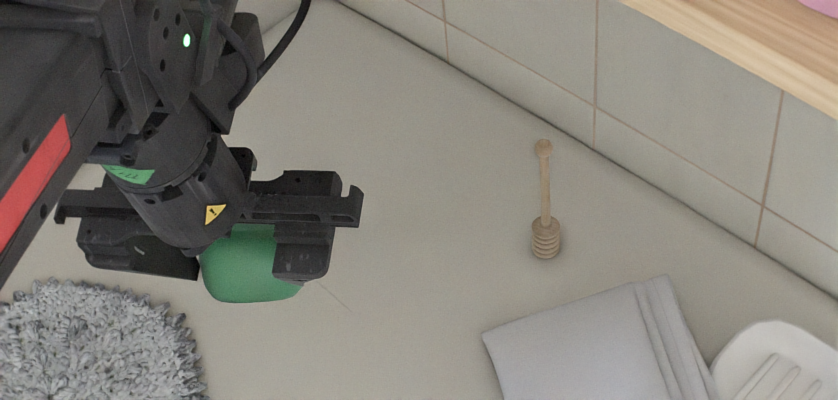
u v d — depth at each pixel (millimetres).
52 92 460
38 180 458
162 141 577
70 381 865
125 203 684
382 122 1019
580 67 934
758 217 886
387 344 881
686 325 834
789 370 829
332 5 1119
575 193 954
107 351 879
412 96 1035
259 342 891
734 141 856
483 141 996
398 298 905
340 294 912
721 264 898
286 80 1061
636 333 806
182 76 551
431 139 1003
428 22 1045
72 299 912
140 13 512
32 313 907
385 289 912
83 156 491
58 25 486
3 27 492
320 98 1043
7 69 466
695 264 901
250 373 874
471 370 861
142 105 530
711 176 899
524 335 841
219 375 875
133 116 524
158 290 929
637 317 818
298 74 1065
